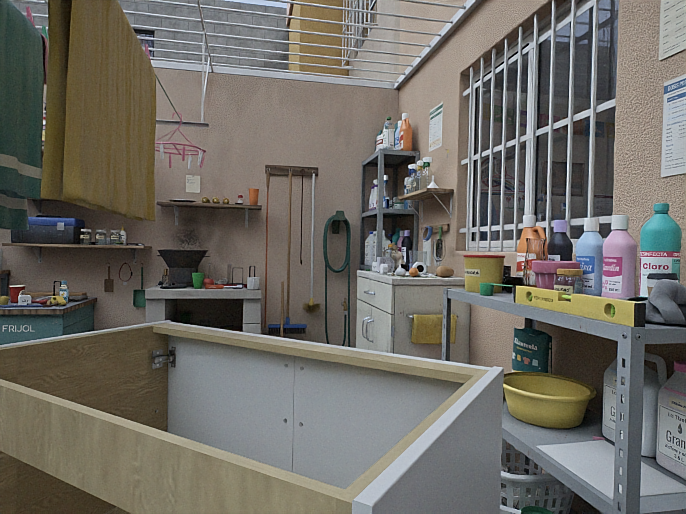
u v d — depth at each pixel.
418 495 0.478
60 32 1.035
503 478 1.504
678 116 1.322
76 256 3.397
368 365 0.909
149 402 1.227
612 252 1.370
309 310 3.680
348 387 0.994
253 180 3.635
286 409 1.077
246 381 1.138
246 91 3.613
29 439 0.653
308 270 3.732
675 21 1.336
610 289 1.376
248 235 3.635
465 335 2.533
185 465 0.495
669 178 1.350
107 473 0.563
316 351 0.970
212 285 3.102
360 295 3.121
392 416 0.943
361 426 0.979
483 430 0.724
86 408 0.605
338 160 3.764
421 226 3.284
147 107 1.718
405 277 2.501
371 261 3.579
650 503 1.013
